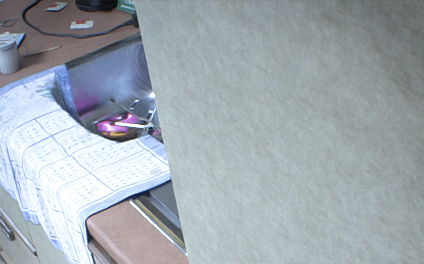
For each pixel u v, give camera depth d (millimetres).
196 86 1083
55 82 2210
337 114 839
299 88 878
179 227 1695
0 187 2510
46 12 2525
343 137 848
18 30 2461
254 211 1099
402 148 774
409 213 809
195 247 1341
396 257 861
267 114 958
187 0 1002
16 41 2391
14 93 2175
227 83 1008
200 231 1292
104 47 2298
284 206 1021
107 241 1701
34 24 2476
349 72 792
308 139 907
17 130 2042
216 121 1078
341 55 791
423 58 697
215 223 1228
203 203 1233
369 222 876
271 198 1041
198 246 1327
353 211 893
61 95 2209
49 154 1941
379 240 874
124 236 1699
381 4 712
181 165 1241
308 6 801
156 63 1158
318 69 833
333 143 868
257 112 976
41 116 2063
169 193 1780
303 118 897
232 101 1017
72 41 2361
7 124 2074
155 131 2258
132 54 2310
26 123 2051
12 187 2243
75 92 2277
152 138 1932
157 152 1893
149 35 1137
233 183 1116
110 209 1771
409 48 706
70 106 2205
